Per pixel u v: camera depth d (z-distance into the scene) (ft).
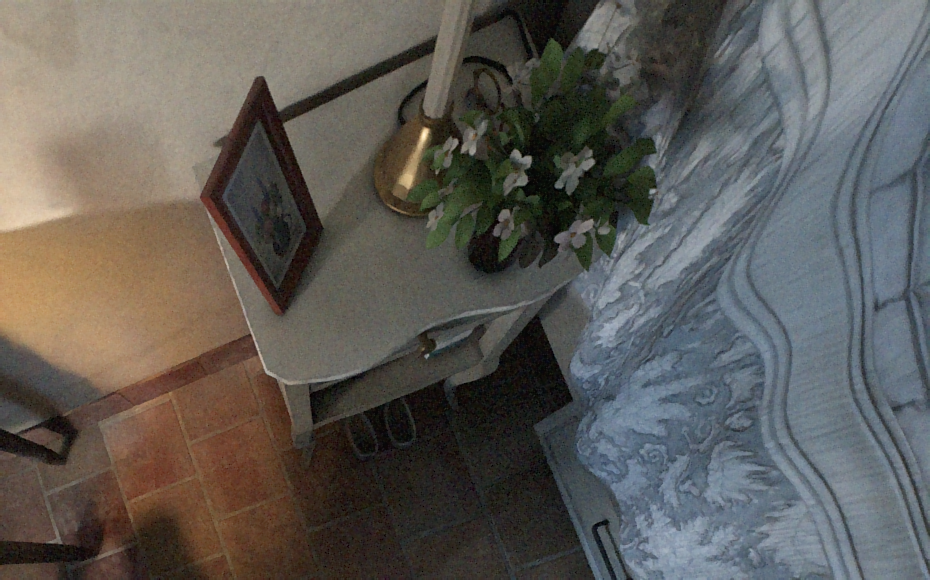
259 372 4.225
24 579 4.455
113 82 1.757
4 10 1.461
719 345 1.793
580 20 1.903
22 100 1.711
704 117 1.502
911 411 1.507
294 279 1.980
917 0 1.212
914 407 1.504
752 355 1.765
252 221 1.693
